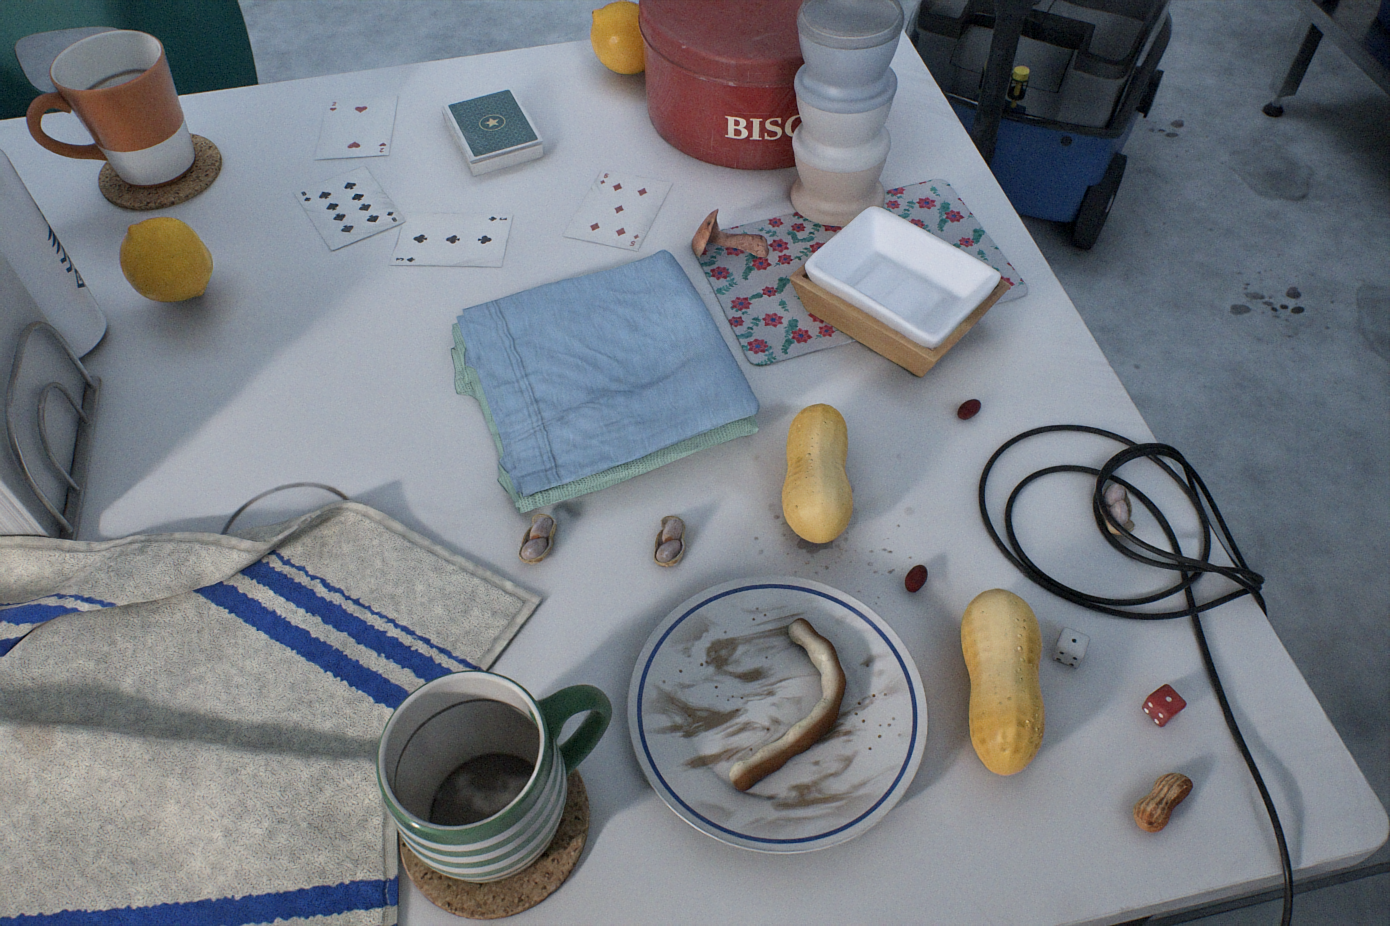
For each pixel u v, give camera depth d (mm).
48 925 554
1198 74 2259
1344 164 2070
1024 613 606
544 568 683
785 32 860
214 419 764
